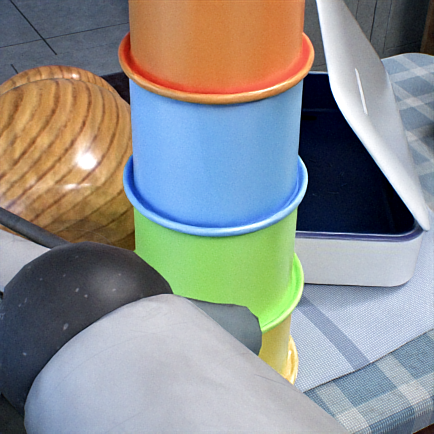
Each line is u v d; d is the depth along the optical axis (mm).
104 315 86
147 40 334
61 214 452
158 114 348
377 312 534
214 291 398
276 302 423
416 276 563
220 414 73
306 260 535
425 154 687
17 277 92
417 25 2504
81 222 457
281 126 356
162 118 348
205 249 382
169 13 318
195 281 395
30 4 3024
